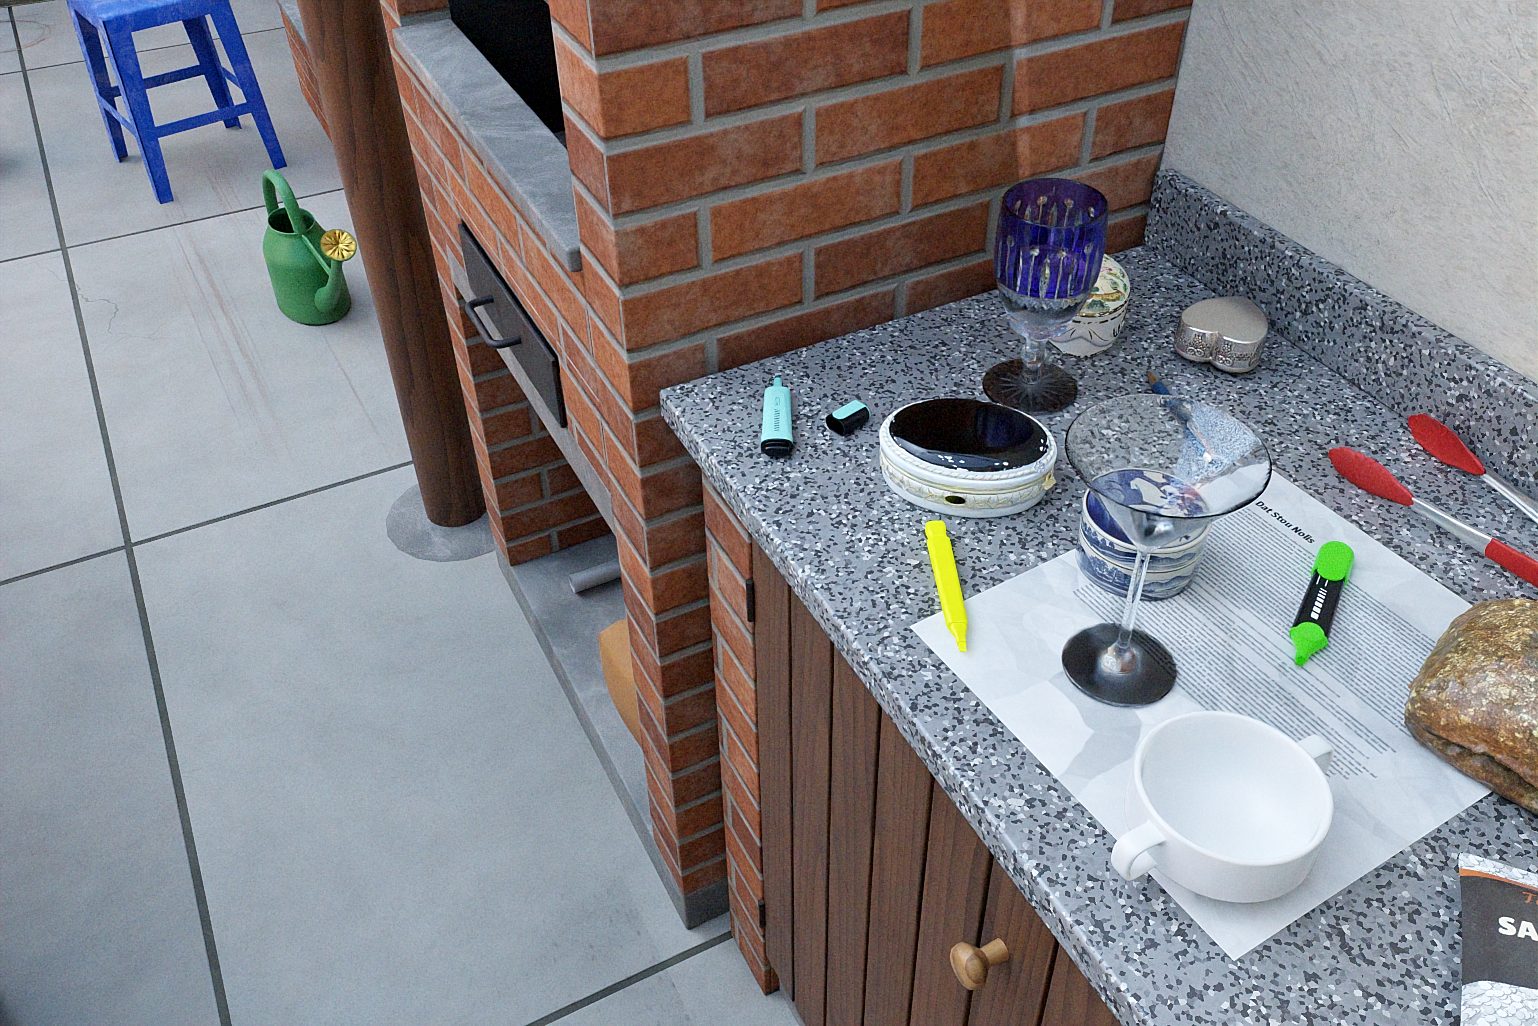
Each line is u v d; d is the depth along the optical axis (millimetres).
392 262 1995
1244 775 813
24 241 3180
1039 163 1241
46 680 2103
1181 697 886
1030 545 1003
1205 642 924
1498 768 810
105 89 3403
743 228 1127
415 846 1852
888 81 1109
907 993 1159
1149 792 805
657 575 1326
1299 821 782
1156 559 928
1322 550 973
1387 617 940
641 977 1696
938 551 984
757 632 1228
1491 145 993
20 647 2159
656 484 1253
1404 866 785
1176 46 1235
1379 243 1110
